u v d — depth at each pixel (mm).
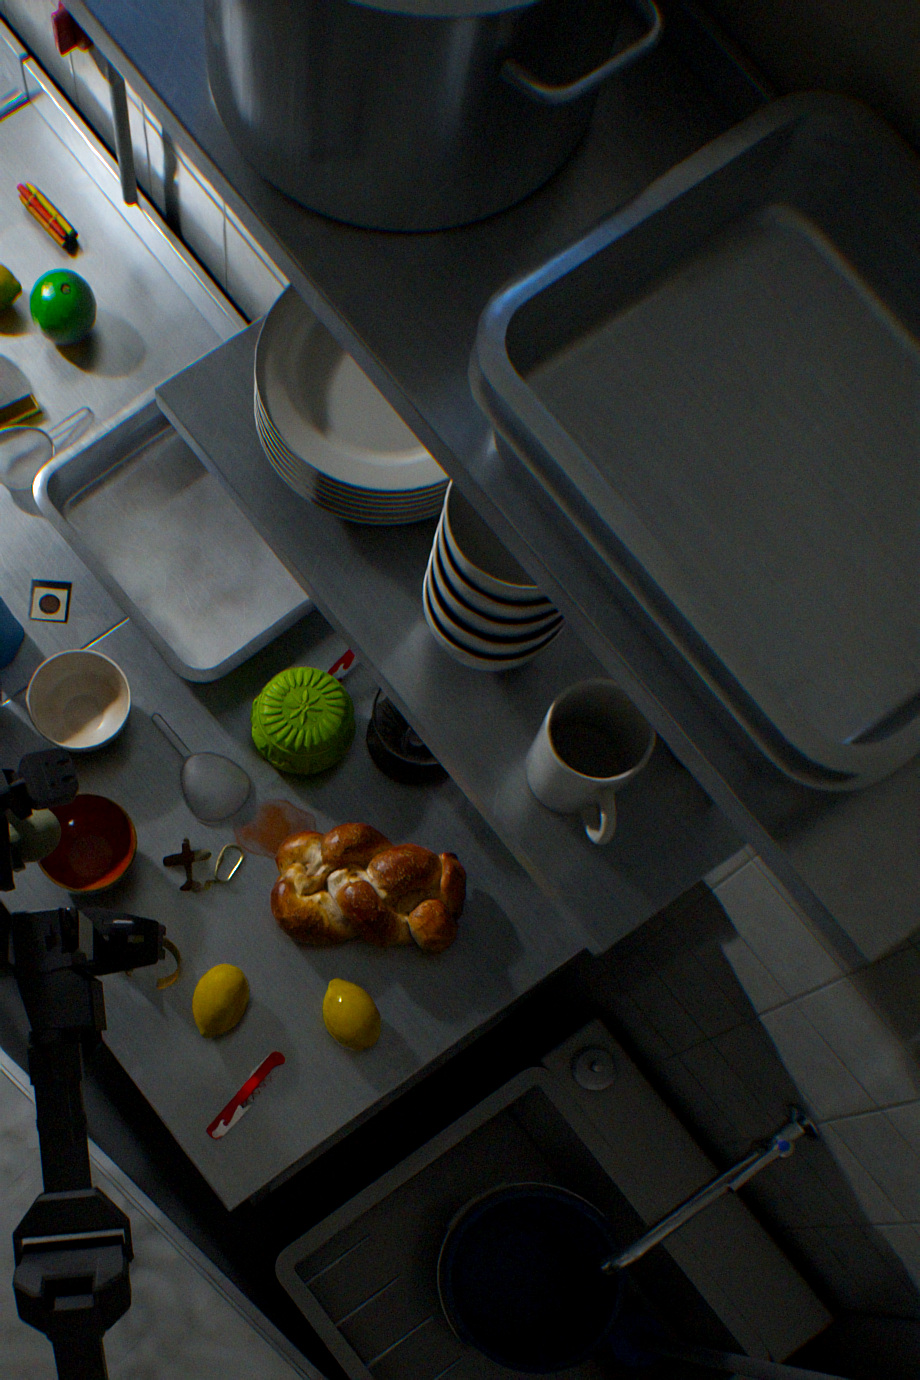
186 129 885
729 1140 2095
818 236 843
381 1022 1591
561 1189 2214
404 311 867
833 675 803
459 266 872
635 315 836
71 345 1753
